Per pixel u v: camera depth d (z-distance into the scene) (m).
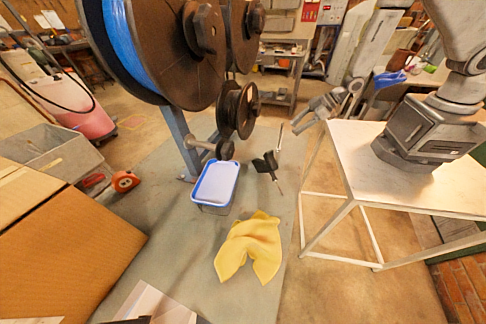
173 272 0.390
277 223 0.448
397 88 1.631
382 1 0.339
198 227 0.469
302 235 1.126
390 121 0.634
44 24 3.084
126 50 0.223
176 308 0.343
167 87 0.241
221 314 0.334
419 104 0.516
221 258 0.359
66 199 0.255
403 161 0.567
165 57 0.225
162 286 0.371
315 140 2.111
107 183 1.550
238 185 0.574
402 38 1.791
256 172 0.616
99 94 3.541
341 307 0.948
